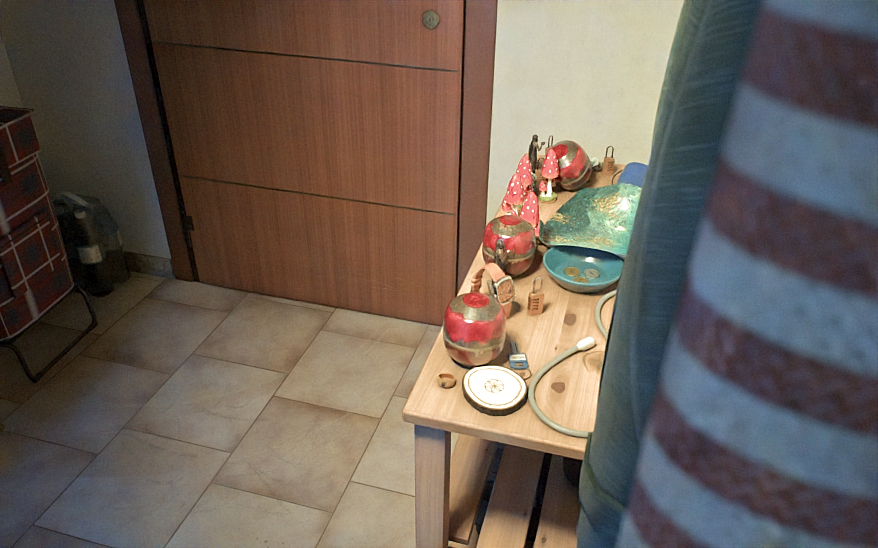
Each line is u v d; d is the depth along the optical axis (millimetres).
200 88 2086
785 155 80
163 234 2446
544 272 1085
